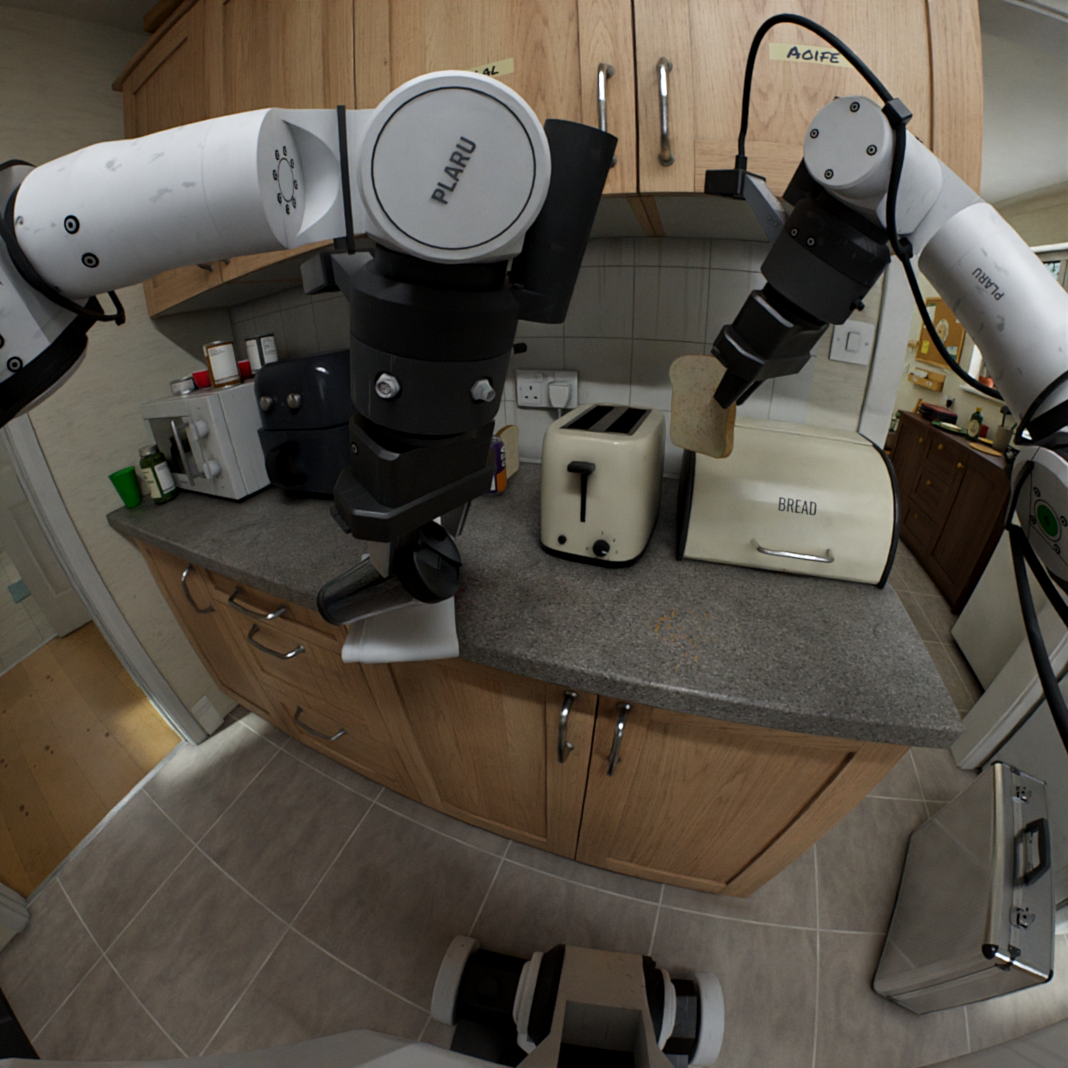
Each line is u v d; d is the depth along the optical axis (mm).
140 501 929
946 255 155
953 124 232
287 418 758
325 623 680
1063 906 386
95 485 839
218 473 828
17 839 687
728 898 806
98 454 834
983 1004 363
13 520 1317
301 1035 515
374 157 98
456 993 550
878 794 964
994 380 162
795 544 541
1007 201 1218
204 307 971
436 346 169
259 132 102
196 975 571
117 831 848
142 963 548
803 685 384
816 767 447
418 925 790
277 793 1087
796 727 368
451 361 178
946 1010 360
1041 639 106
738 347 312
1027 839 424
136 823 891
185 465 817
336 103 457
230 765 1151
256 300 1067
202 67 452
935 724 307
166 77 480
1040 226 1070
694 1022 464
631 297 756
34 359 120
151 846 841
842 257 220
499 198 114
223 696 1326
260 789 1090
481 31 359
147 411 871
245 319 1117
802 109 306
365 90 437
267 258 644
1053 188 870
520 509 780
